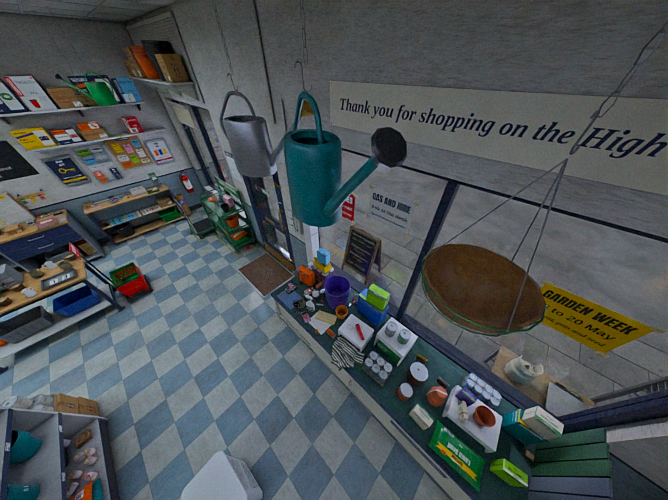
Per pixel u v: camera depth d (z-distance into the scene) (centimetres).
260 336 291.3
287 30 144.1
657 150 70.8
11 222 342.1
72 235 365.0
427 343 223.2
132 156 413.3
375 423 221.3
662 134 68.8
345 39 121.0
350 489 188.0
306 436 214.1
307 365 263.3
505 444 165.3
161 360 269.5
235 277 370.6
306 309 254.5
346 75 130.9
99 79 331.1
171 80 259.1
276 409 230.7
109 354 275.8
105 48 336.9
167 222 485.8
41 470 161.2
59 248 390.2
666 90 65.1
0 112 287.4
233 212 364.5
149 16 272.3
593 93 73.9
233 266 390.4
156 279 368.8
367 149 146.6
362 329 220.6
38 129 316.7
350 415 226.3
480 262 68.0
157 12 253.2
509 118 90.6
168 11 235.5
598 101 73.7
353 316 231.8
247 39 173.8
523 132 89.8
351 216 213.9
